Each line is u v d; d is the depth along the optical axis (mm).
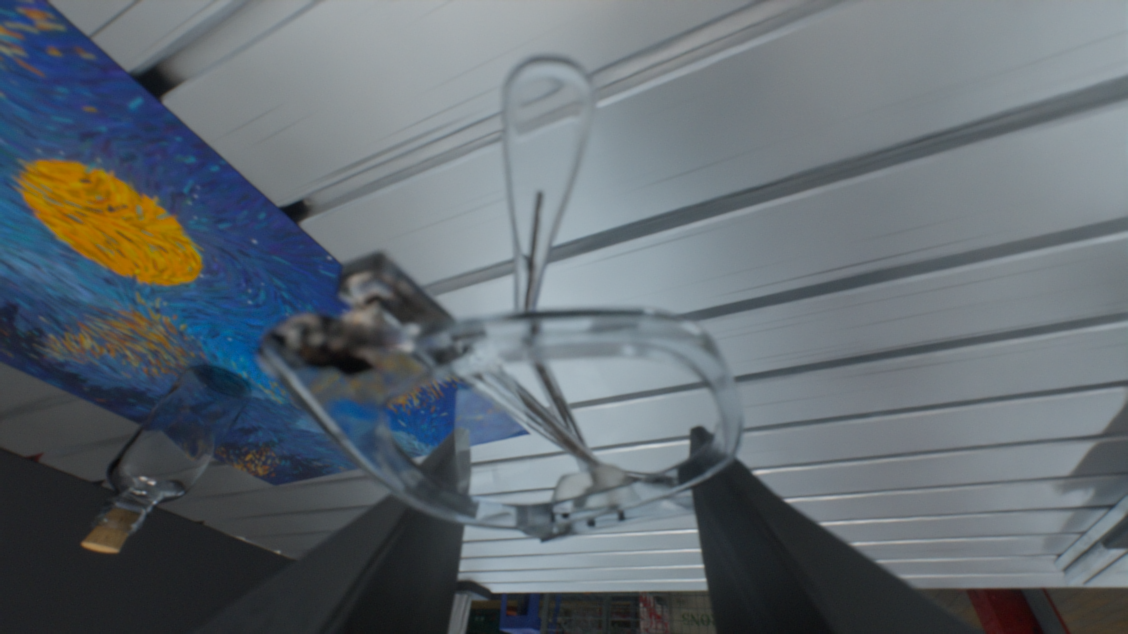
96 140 170
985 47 126
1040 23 121
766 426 288
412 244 195
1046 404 242
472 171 167
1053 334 205
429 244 195
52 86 155
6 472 411
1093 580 379
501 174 167
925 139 157
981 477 305
